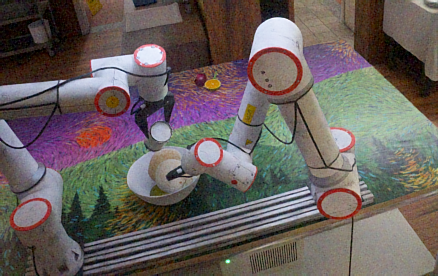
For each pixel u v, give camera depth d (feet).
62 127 5.890
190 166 3.792
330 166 3.477
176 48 7.754
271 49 2.856
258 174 4.906
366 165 4.934
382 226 6.706
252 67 2.934
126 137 5.622
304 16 16.138
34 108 2.876
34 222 3.319
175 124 5.820
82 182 4.903
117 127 5.827
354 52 7.329
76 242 3.894
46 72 13.545
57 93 2.919
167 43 7.758
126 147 5.440
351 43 13.995
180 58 7.877
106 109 3.075
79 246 3.854
